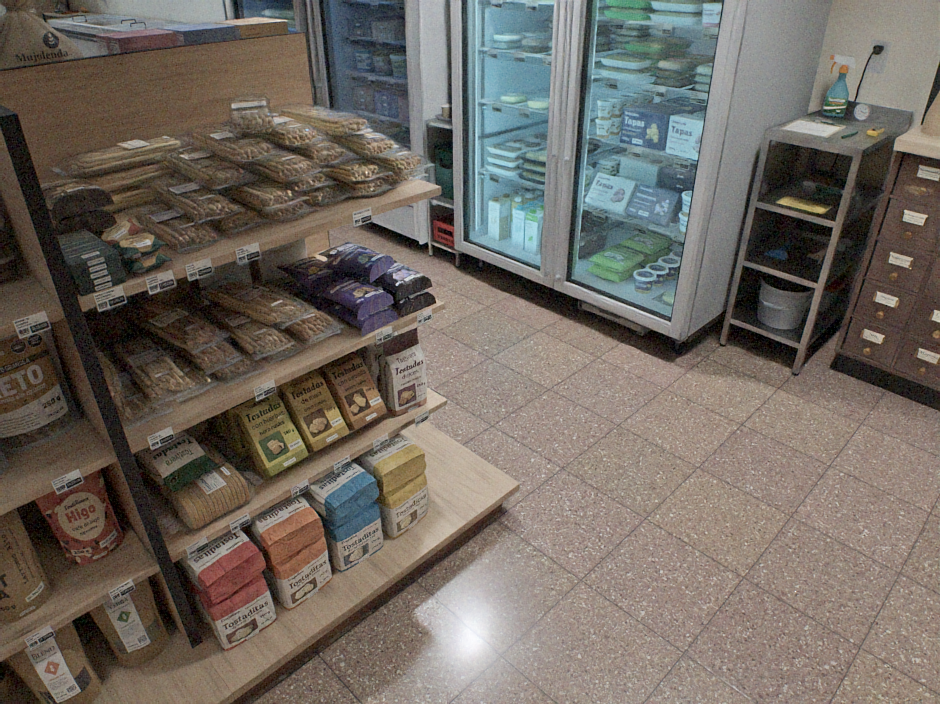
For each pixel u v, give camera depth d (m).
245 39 1.529
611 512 1.964
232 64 1.531
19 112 1.261
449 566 1.795
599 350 2.744
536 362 2.667
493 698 1.472
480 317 2.987
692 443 2.233
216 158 1.272
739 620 1.639
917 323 2.283
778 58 2.252
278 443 1.498
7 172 0.929
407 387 1.699
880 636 1.587
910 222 2.176
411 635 1.612
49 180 1.347
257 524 1.474
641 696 1.472
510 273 3.380
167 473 1.344
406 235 3.586
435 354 2.721
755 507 1.974
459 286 3.255
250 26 1.561
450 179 3.303
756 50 2.111
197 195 1.203
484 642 1.595
